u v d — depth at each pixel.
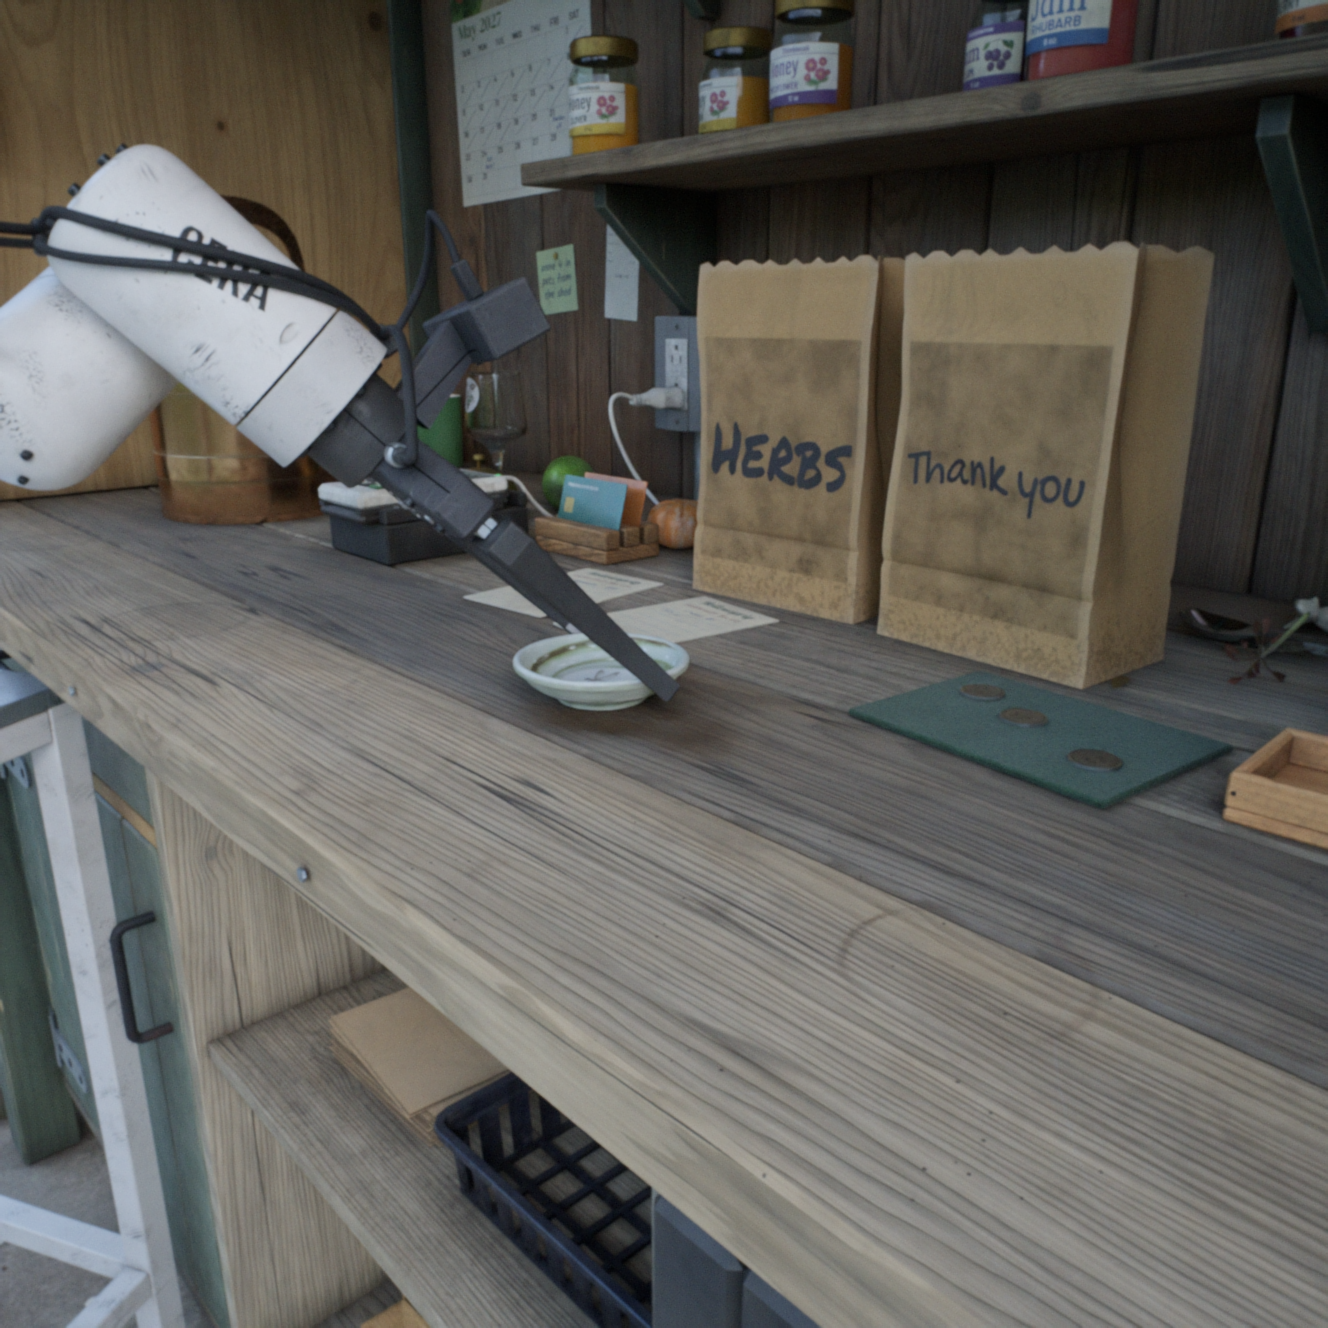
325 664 0.684
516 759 0.538
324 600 0.838
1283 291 0.791
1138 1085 0.311
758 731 0.575
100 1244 1.090
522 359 1.467
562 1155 0.817
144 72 1.279
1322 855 0.441
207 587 0.890
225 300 0.480
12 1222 1.116
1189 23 0.800
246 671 0.671
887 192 1.011
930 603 0.708
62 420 0.493
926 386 0.685
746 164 0.936
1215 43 0.790
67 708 0.902
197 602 0.831
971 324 0.653
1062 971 0.370
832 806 0.487
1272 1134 0.292
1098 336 0.592
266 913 0.962
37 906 1.352
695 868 0.432
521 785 0.509
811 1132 0.293
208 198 0.484
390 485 0.523
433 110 1.500
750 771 0.525
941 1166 0.282
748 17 1.085
